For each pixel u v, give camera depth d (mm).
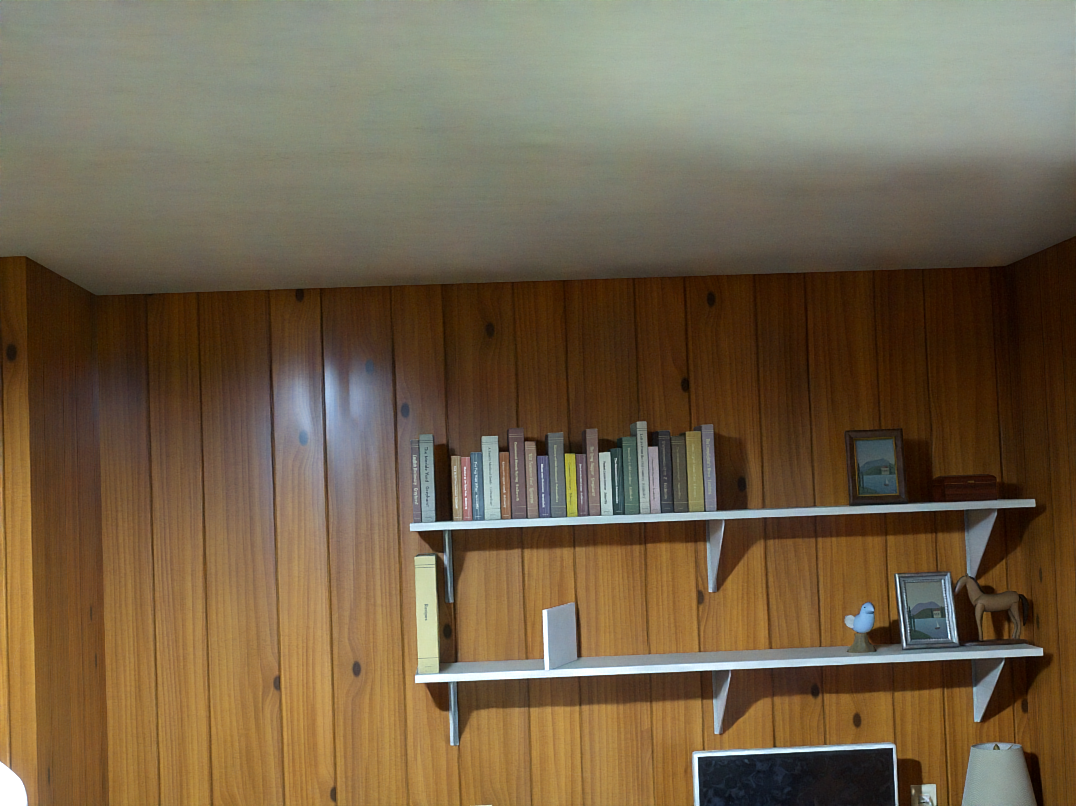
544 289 4582
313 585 4511
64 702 4006
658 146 2854
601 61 2277
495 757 4506
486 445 4288
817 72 2382
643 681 4533
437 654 4252
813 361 4601
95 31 2041
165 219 3387
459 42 2155
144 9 1959
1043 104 2638
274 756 4481
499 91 2425
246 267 4112
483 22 2069
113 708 4471
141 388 4521
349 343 4551
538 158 2918
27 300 3796
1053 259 4258
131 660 4480
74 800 4069
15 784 2335
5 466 3764
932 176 3230
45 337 3951
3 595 3748
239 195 3157
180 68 2229
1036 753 4515
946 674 4569
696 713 4535
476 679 4226
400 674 4507
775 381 4594
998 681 4574
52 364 4010
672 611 4547
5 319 3782
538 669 4252
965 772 4556
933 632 4404
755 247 4100
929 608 4423
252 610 4501
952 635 4397
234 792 4472
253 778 4476
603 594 4542
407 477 4538
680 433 4424
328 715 4493
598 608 4539
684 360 4587
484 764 4503
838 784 4348
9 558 3753
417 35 2115
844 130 2780
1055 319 4260
